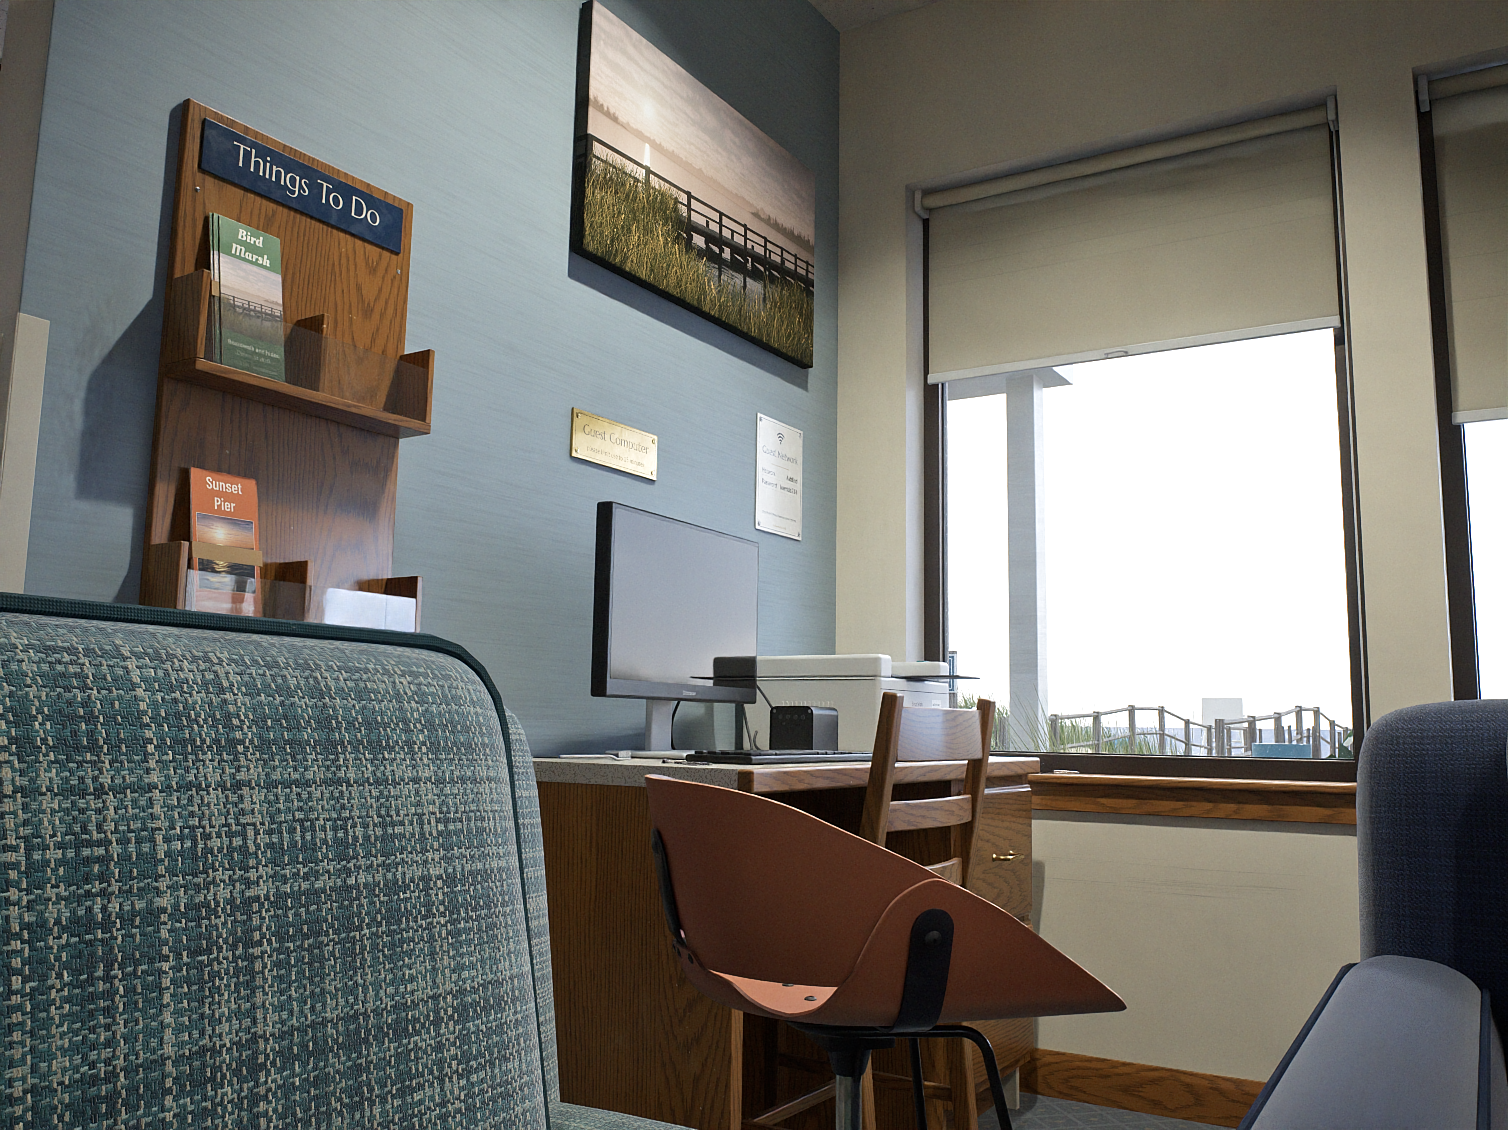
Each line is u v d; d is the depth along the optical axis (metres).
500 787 0.553
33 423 1.476
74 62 1.545
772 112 3.071
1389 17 2.649
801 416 3.108
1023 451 6.564
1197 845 2.658
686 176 2.658
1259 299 2.805
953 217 3.257
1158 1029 2.654
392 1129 0.448
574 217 2.367
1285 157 2.816
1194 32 2.879
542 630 2.240
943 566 3.200
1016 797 2.643
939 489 3.211
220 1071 0.394
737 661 2.447
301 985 0.428
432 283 2.055
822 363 3.220
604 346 2.442
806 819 0.948
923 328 3.293
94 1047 0.360
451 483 2.067
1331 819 2.512
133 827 0.389
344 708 0.483
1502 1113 0.862
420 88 2.055
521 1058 0.518
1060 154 3.059
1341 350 2.725
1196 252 2.896
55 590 1.491
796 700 2.651
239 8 1.759
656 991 1.777
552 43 2.356
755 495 2.894
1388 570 2.523
